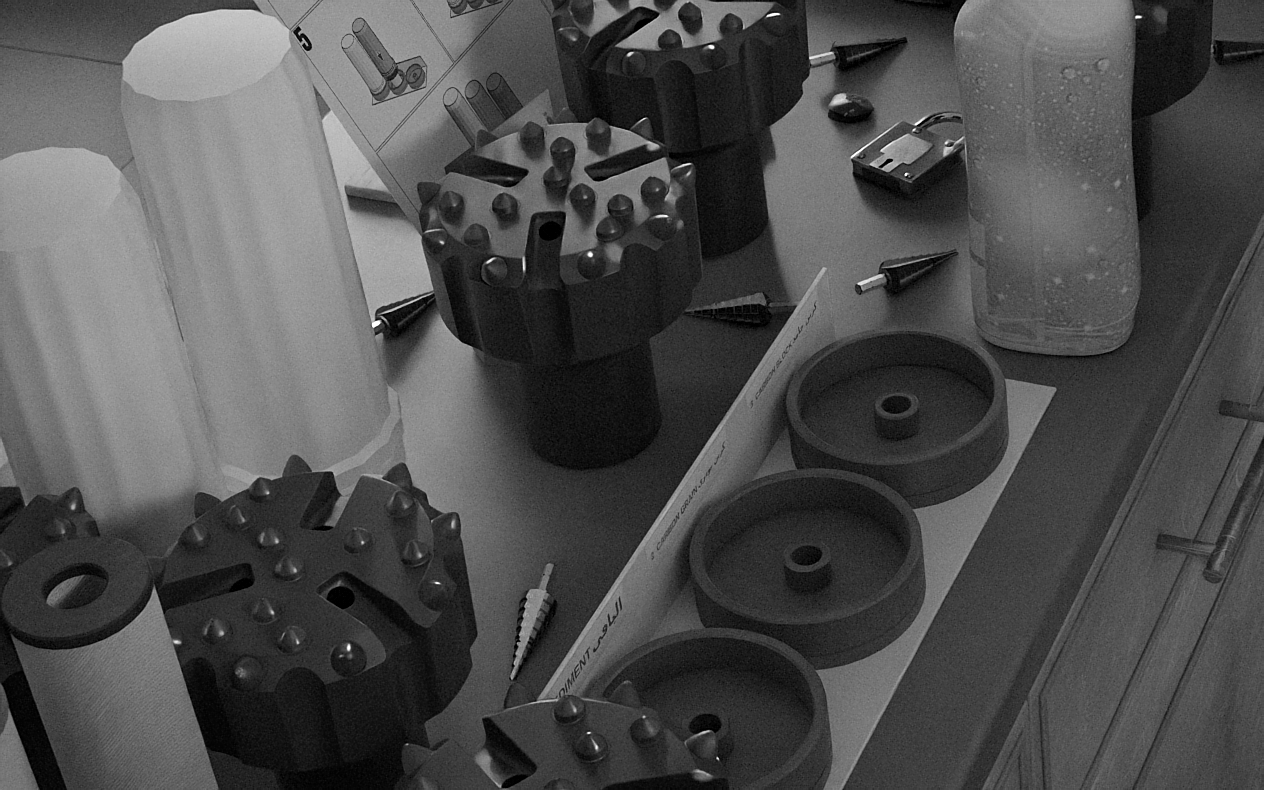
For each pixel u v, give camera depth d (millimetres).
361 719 1258
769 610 1449
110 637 1151
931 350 1579
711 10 1623
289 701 1250
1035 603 1445
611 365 1533
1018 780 1456
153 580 1173
